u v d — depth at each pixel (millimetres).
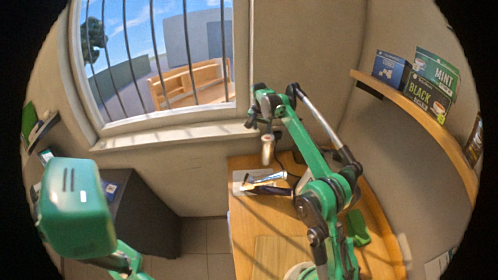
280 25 329
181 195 872
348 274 105
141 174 676
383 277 173
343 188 153
